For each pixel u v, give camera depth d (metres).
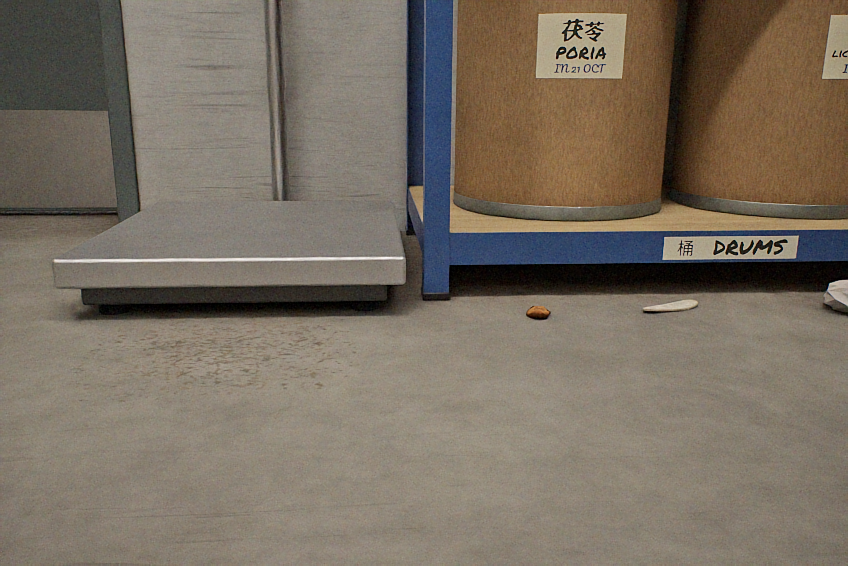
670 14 1.161
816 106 1.154
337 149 1.561
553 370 0.827
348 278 0.989
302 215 1.293
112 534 0.523
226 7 1.479
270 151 1.499
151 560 0.494
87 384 0.781
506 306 1.067
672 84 1.578
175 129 1.529
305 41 1.504
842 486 0.593
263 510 0.552
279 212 1.322
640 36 1.119
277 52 1.439
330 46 1.510
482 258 1.086
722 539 0.522
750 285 1.190
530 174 1.160
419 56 1.513
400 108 1.550
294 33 1.499
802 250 1.118
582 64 1.107
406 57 1.505
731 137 1.222
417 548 0.508
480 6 1.161
